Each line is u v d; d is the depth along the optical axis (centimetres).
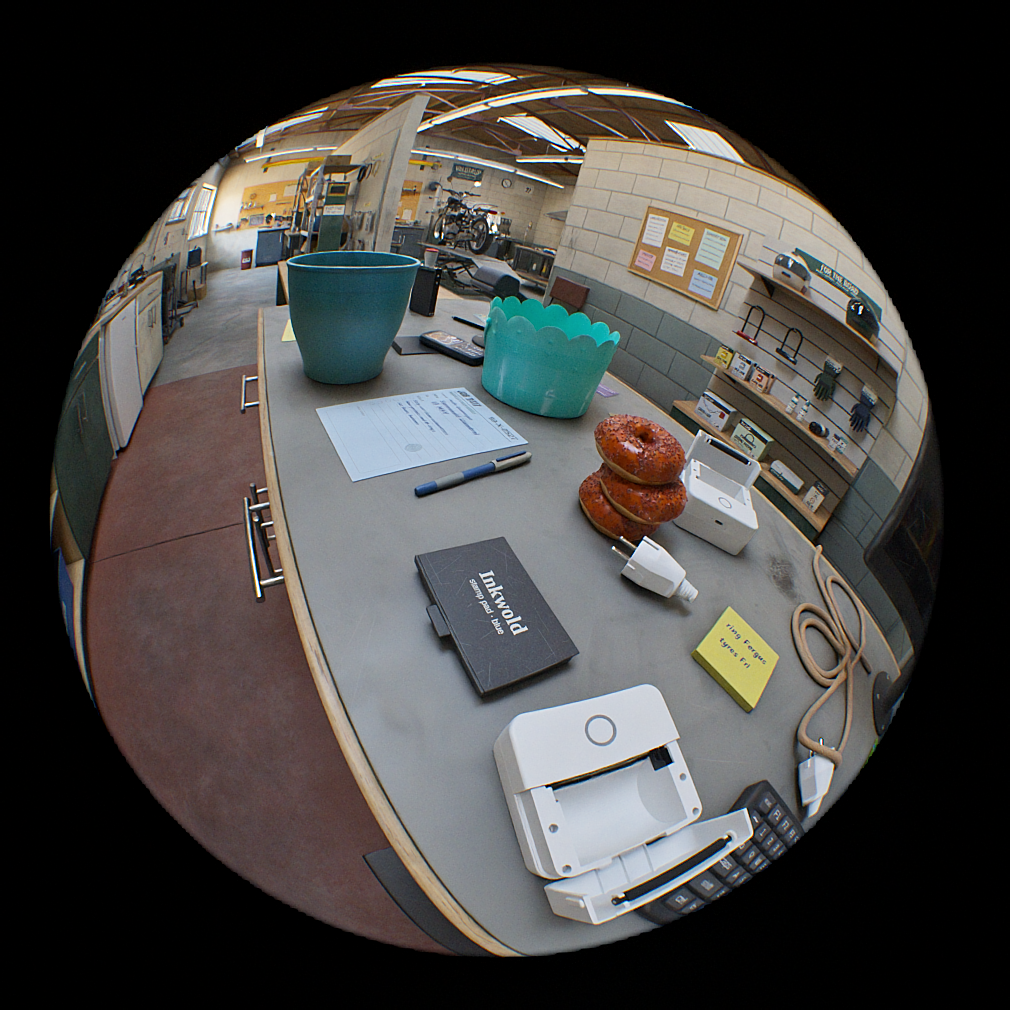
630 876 12.7
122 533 111.5
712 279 202.8
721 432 206.0
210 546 124.7
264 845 56.9
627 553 35.3
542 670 23.8
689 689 25.2
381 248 249.9
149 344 173.5
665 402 269.3
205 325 300.9
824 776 15.3
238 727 82.1
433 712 21.0
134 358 146.4
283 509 30.4
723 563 37.4
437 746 19.4
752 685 25.0
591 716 18.3
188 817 48.7
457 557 28.6
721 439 200.8
